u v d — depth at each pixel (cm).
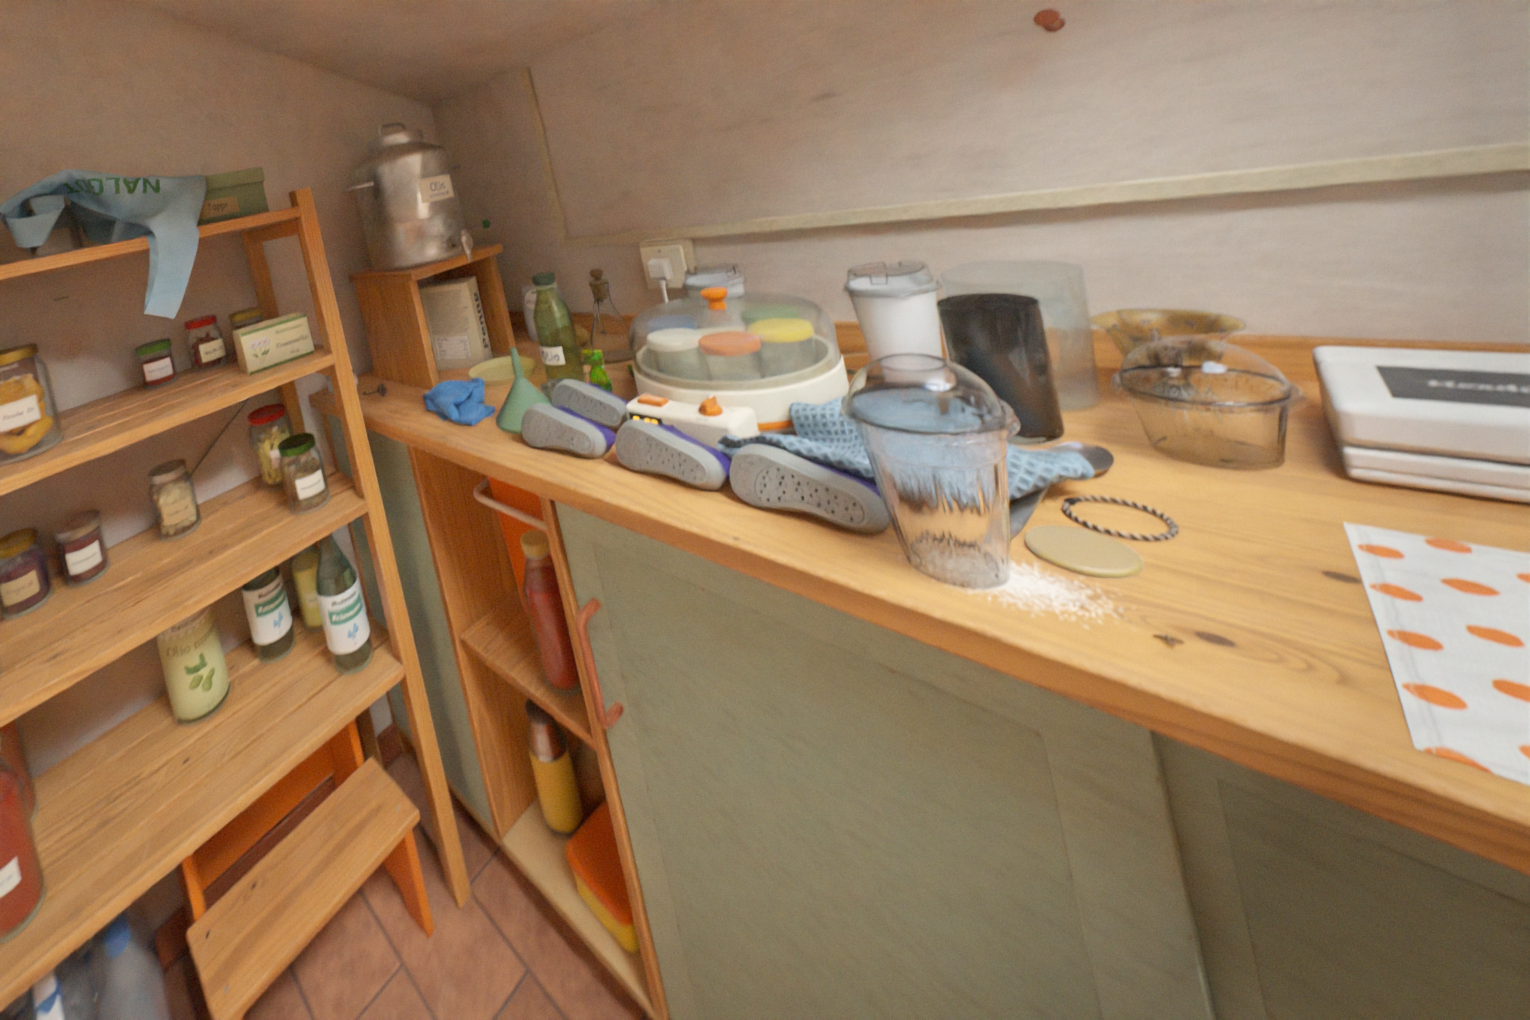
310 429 128.2
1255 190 57.1
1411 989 31.0
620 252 119.2
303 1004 92.2
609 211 119.4
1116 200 64.3
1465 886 29.2
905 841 48.1
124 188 87.4
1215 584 38.3
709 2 96.1
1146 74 62.0
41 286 102.6
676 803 67.6
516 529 99.3
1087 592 39.8
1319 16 53.5
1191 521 43.6
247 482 117.4
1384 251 53.1
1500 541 36.9
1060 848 40.0
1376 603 34.8
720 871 64.3
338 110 142.3
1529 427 38.1
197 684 96.9
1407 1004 31.2
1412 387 43.4
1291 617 35.2
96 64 112.1
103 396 106.1
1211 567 39.6
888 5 77.9
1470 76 48.7
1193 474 48.2
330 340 98.6
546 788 99.7
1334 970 33.0
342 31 121.8
